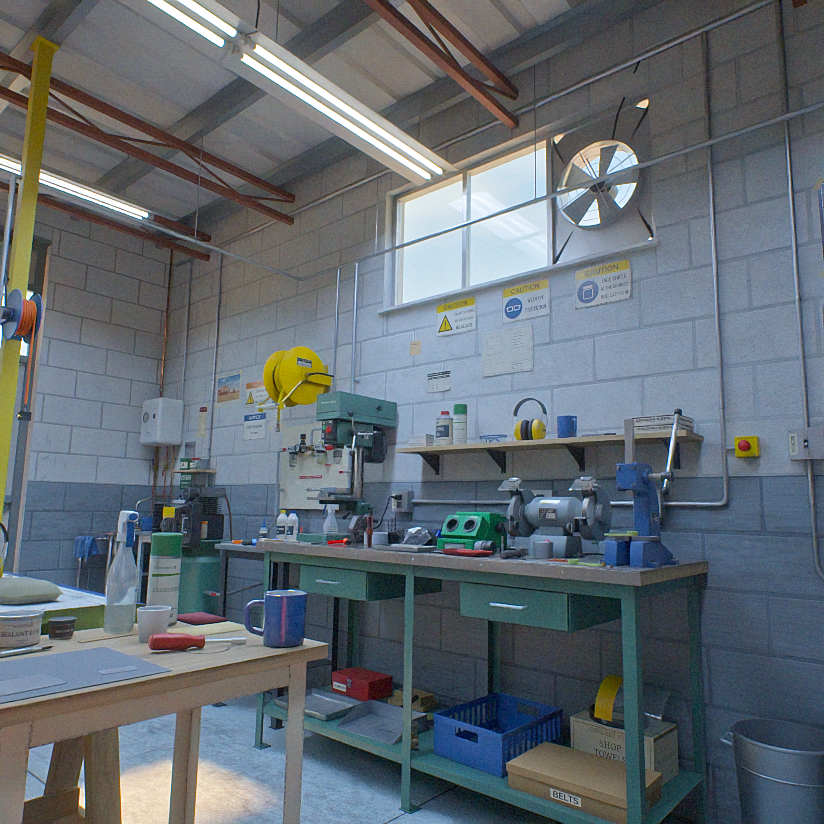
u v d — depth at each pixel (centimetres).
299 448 366.7
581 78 287.1
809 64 226.3
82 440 455.0
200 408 463.6
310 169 386.3
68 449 447.4
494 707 272.4
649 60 266.6
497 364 297.7
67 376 450.6
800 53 228.7
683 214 249.3
